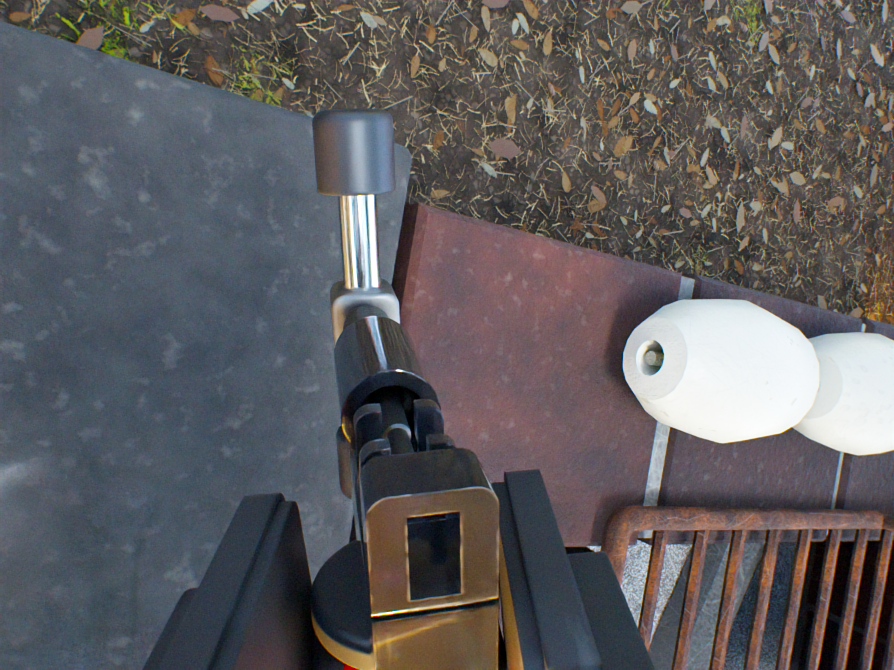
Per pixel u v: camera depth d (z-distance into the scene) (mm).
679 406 390
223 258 314
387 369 101
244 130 314
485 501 67
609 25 1055
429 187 928
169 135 299
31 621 289
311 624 103
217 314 315
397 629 70
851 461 588
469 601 70
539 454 421
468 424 393
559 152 1030
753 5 1210
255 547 86
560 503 432
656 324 399
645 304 453
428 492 66
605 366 441
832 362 463
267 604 82
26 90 272
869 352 465
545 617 69
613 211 1092
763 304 514
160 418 307
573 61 1028
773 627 1068
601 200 1074
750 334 389
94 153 285
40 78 274
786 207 1304
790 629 530
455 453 73
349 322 137
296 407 338
